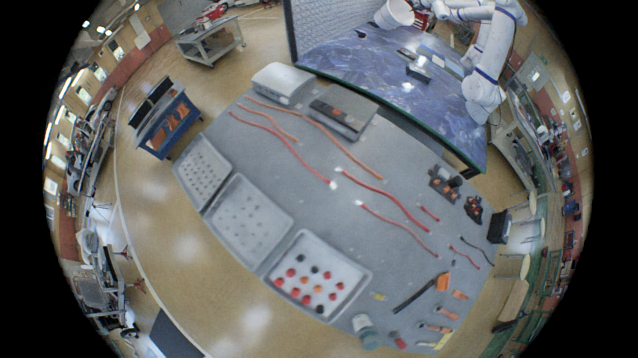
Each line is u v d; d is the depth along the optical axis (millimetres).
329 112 565
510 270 731
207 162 580
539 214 878
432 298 364
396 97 700
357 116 568
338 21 857
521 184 1174
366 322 309
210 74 2004
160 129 1303
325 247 461
